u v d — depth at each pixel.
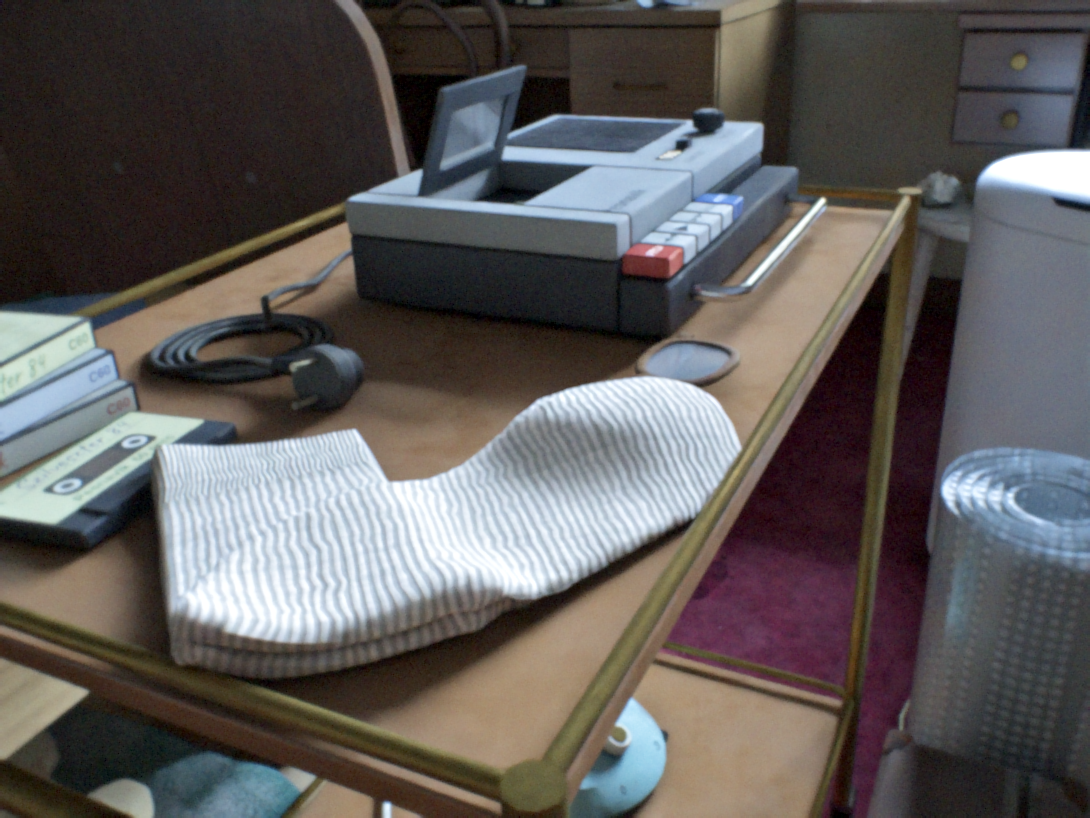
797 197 0.752
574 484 0.405
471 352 0.566
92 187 1.166
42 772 0.975
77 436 0.484
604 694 0.290
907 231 0.786
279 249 1.092
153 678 0.311
